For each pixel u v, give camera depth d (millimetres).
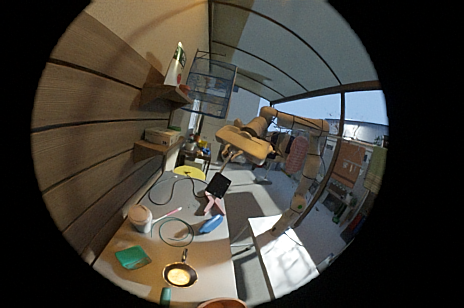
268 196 1795
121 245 128
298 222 852
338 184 1060
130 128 312
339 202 803
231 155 298
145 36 226
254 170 3187
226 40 1476
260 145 308
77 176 95
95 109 147
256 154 282
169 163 1031
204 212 435
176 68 363
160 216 356
